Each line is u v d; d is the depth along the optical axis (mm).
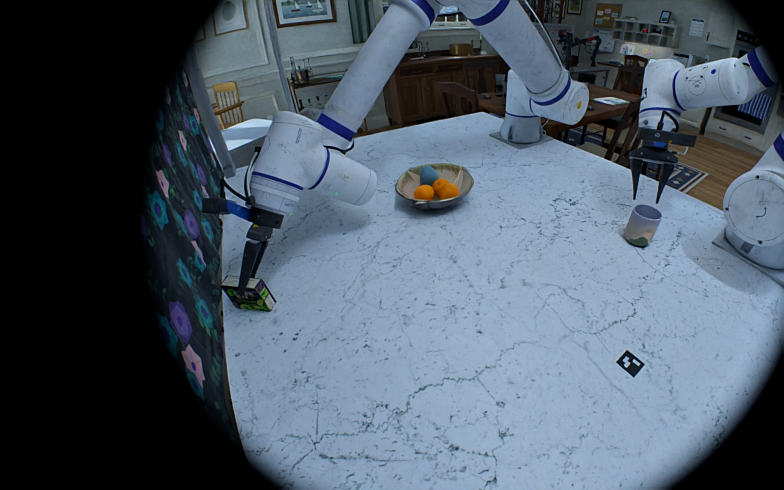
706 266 662
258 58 2914
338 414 403
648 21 4425
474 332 527
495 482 339
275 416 390
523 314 560
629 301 583
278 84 3171
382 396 430
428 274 643
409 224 793
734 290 597
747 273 638
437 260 680
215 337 460
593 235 761
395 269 655
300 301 574
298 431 377
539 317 554
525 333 526
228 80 2801
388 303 578
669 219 823
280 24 2868
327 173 594
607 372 462
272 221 532
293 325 527
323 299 581
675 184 2867
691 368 457
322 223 793
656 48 4728
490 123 1519
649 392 430
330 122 696
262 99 3141
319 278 627
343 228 776
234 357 462
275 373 447
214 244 673
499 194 928
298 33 3036
